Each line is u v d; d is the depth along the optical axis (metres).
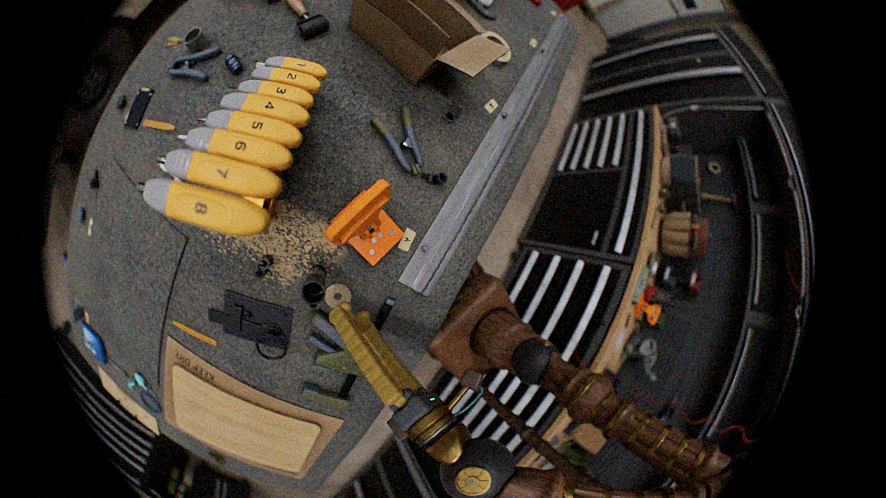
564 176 1.573
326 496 1.251
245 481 0.890
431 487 0.874
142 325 0.230
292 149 0.375
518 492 0.134
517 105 0.572
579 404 0.366
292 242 0.396
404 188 0.474
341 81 0.390
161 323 0.262
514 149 0.583
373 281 0.470
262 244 0.371
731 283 0.533
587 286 1.020
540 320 1.154
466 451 0.190
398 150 0.437
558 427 0.702
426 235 0.503
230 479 0.814
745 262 0.437
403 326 0.509
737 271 0.485
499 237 1.608
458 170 0.520
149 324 0.243
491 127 0.542
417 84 0.455
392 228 0.451
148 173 0.231
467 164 0.528
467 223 0.530
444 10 0.361
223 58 0.266
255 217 0.148
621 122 1.240
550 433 0.703
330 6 0.338
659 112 0.997
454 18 0.370
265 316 0.379
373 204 0.334
